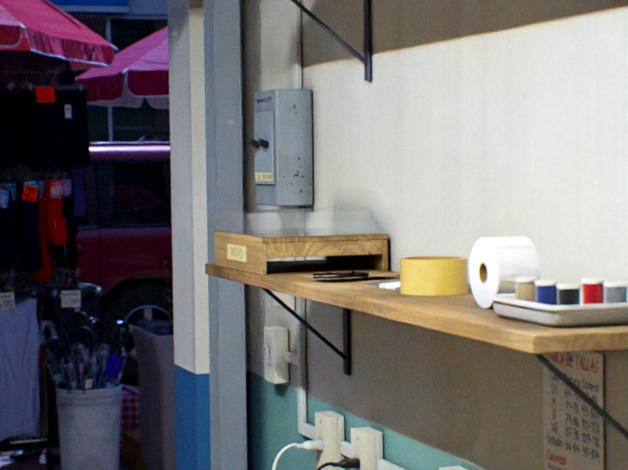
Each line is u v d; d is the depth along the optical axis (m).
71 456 7.878
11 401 8.188
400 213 2.765
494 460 2.435
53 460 8.811
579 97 2.152
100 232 11.992
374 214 2.883
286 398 3.404
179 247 3.735
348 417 3.043
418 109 2.677
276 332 3.362
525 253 2.065
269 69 3.453
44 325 7.919
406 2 2.714
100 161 12.095
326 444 3.053
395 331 2.802
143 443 8.591
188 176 3.638
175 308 3.788
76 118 8.372
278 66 3.392
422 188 2.670
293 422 3.363
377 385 2.893
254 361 3.620
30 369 8.221
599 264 2.112
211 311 3.503
